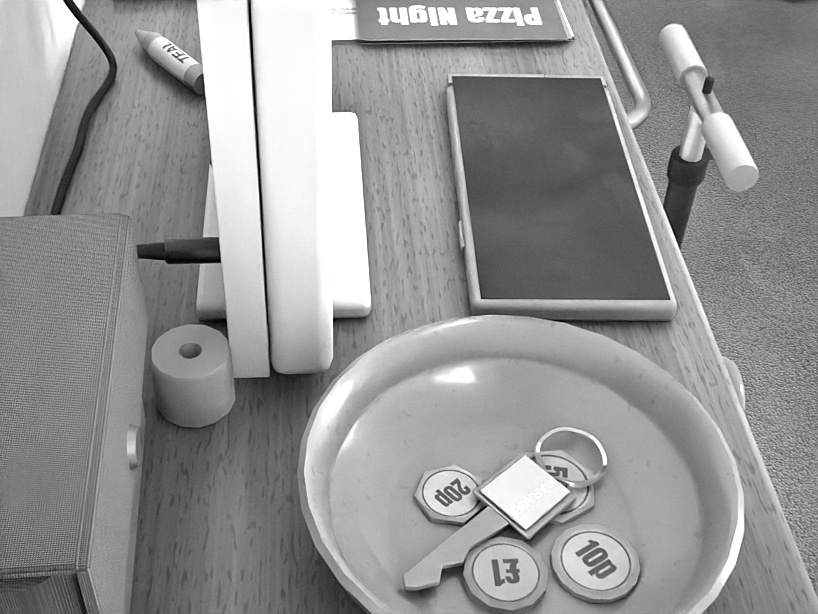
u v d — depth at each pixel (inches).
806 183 75.98
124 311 10.86
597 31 90.51
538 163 17.28
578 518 12.52
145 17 20.93
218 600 11.80
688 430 12.49
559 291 15.09
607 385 13.27
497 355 13.54
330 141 11.58
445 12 21.15
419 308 15.28
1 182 15.50
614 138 17.87
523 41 20.77
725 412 14.06
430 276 15.78
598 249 15.78
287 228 12.13
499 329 13.42
